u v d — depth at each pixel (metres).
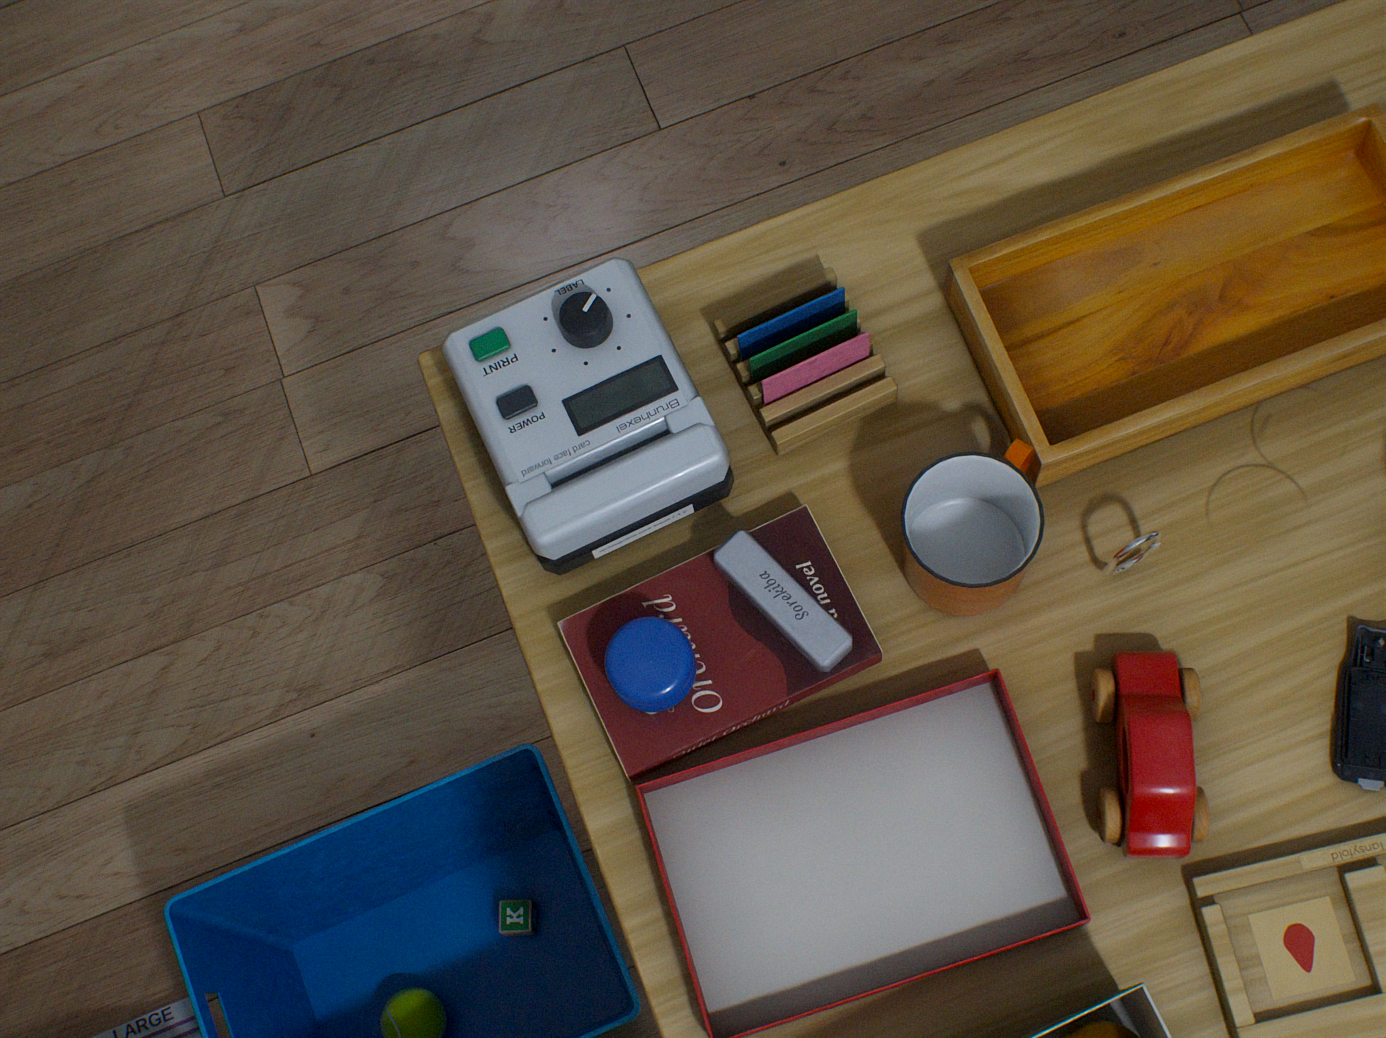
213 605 1.915
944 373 1.142
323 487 1.949
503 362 1.090
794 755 1.068
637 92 2.079
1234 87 1.193
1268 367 1.072
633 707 1.055
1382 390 1.117
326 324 2.012
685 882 1.049
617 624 1.082
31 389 2.014
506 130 2.076
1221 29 2.049
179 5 2.166
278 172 2.080
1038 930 1.025
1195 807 1.011
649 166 2.046
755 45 2.087
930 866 1.041
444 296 2.012
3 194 2.100
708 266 1.179
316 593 1.910
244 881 1.580
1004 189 1.181
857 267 1.170
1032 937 0.999
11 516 1.966
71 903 1.822
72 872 1.833
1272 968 1.005
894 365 1.146
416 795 1.568
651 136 2.058
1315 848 1.016
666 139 2.055
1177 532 1.097
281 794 1.843
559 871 1.793
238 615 1.909
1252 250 1.142
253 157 2.089
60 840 1.844
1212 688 1.065
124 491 1.965
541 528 1.048
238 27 2.149
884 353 1.149
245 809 1.841
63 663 1.907
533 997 1.756
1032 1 2.079
